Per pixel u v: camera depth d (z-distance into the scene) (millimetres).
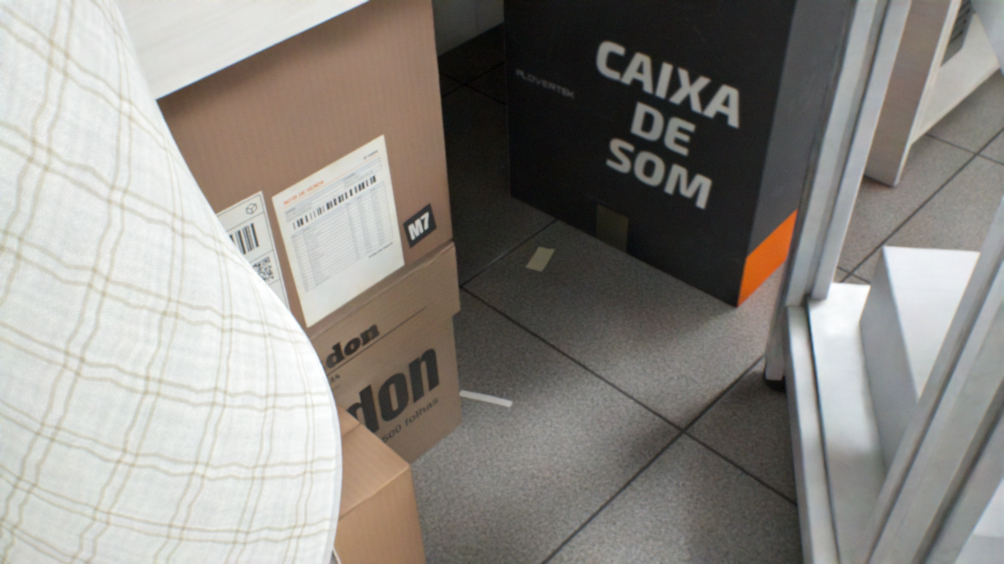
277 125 678
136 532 353
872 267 1219
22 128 270
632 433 1045
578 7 1078
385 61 720
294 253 750
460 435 1053
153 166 312
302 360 404
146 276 312
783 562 926
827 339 932
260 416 369
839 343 928
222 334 346
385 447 766
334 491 417
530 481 1006
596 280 1223
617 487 996
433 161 813
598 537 954
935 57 1195
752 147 1023
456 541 958
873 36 779
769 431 1040
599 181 1215
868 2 752
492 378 1111
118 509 344
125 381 319
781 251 1205
